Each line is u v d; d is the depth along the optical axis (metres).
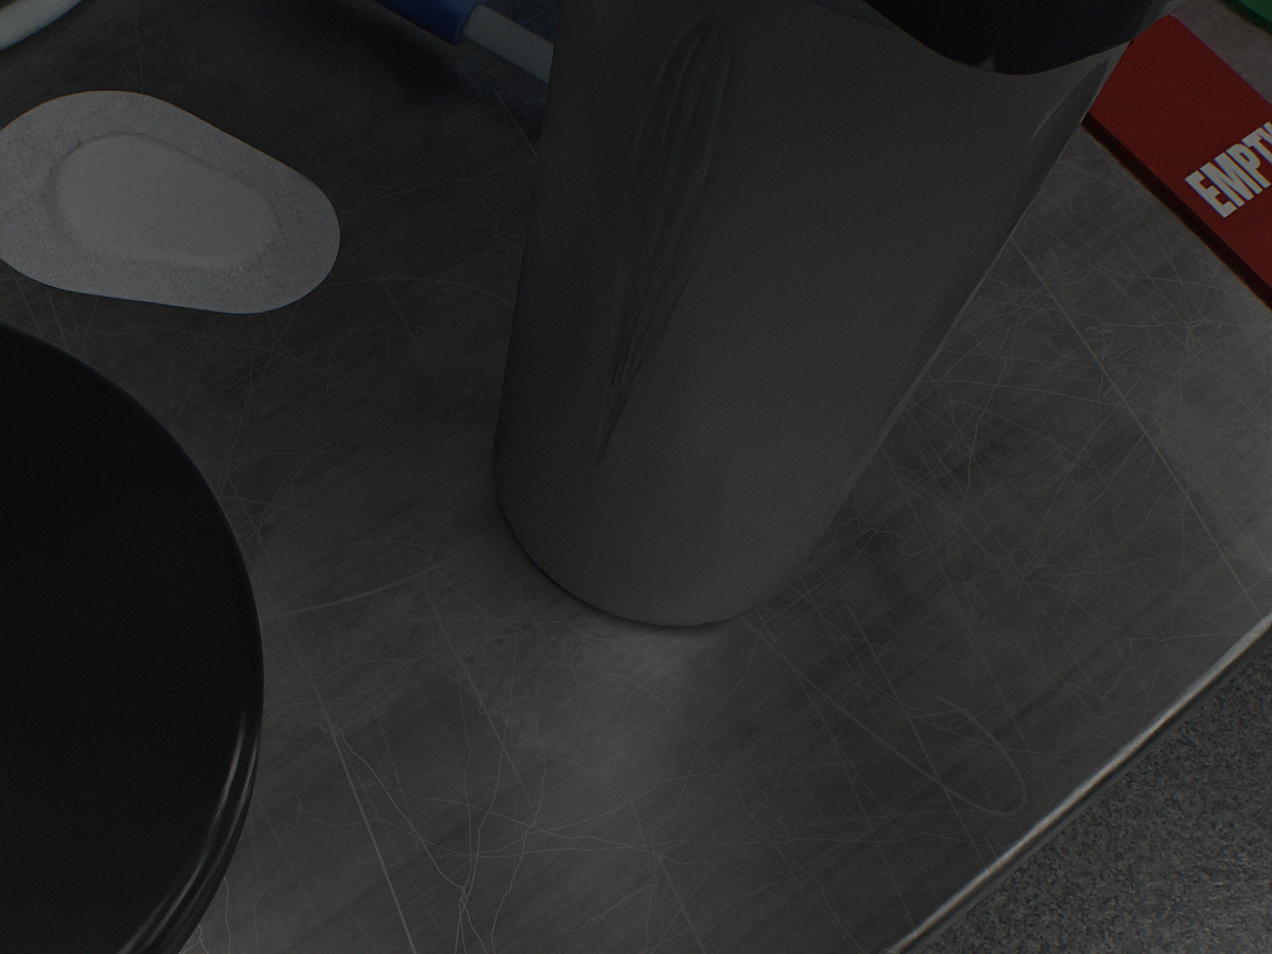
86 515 0.371
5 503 0.369
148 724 0.356
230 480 0.401
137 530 0.371
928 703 0.388
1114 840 1.366
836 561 0.400
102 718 0.355
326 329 0.416
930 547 0.402
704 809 0.377
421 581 0.394
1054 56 0.194
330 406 0.409
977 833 0.378
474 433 0.408
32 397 0.382
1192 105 0.455
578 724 0.383
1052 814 0.381
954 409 0.416
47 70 0.442
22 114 0.436
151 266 0.420
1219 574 0.404
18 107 0.437
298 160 0.434
